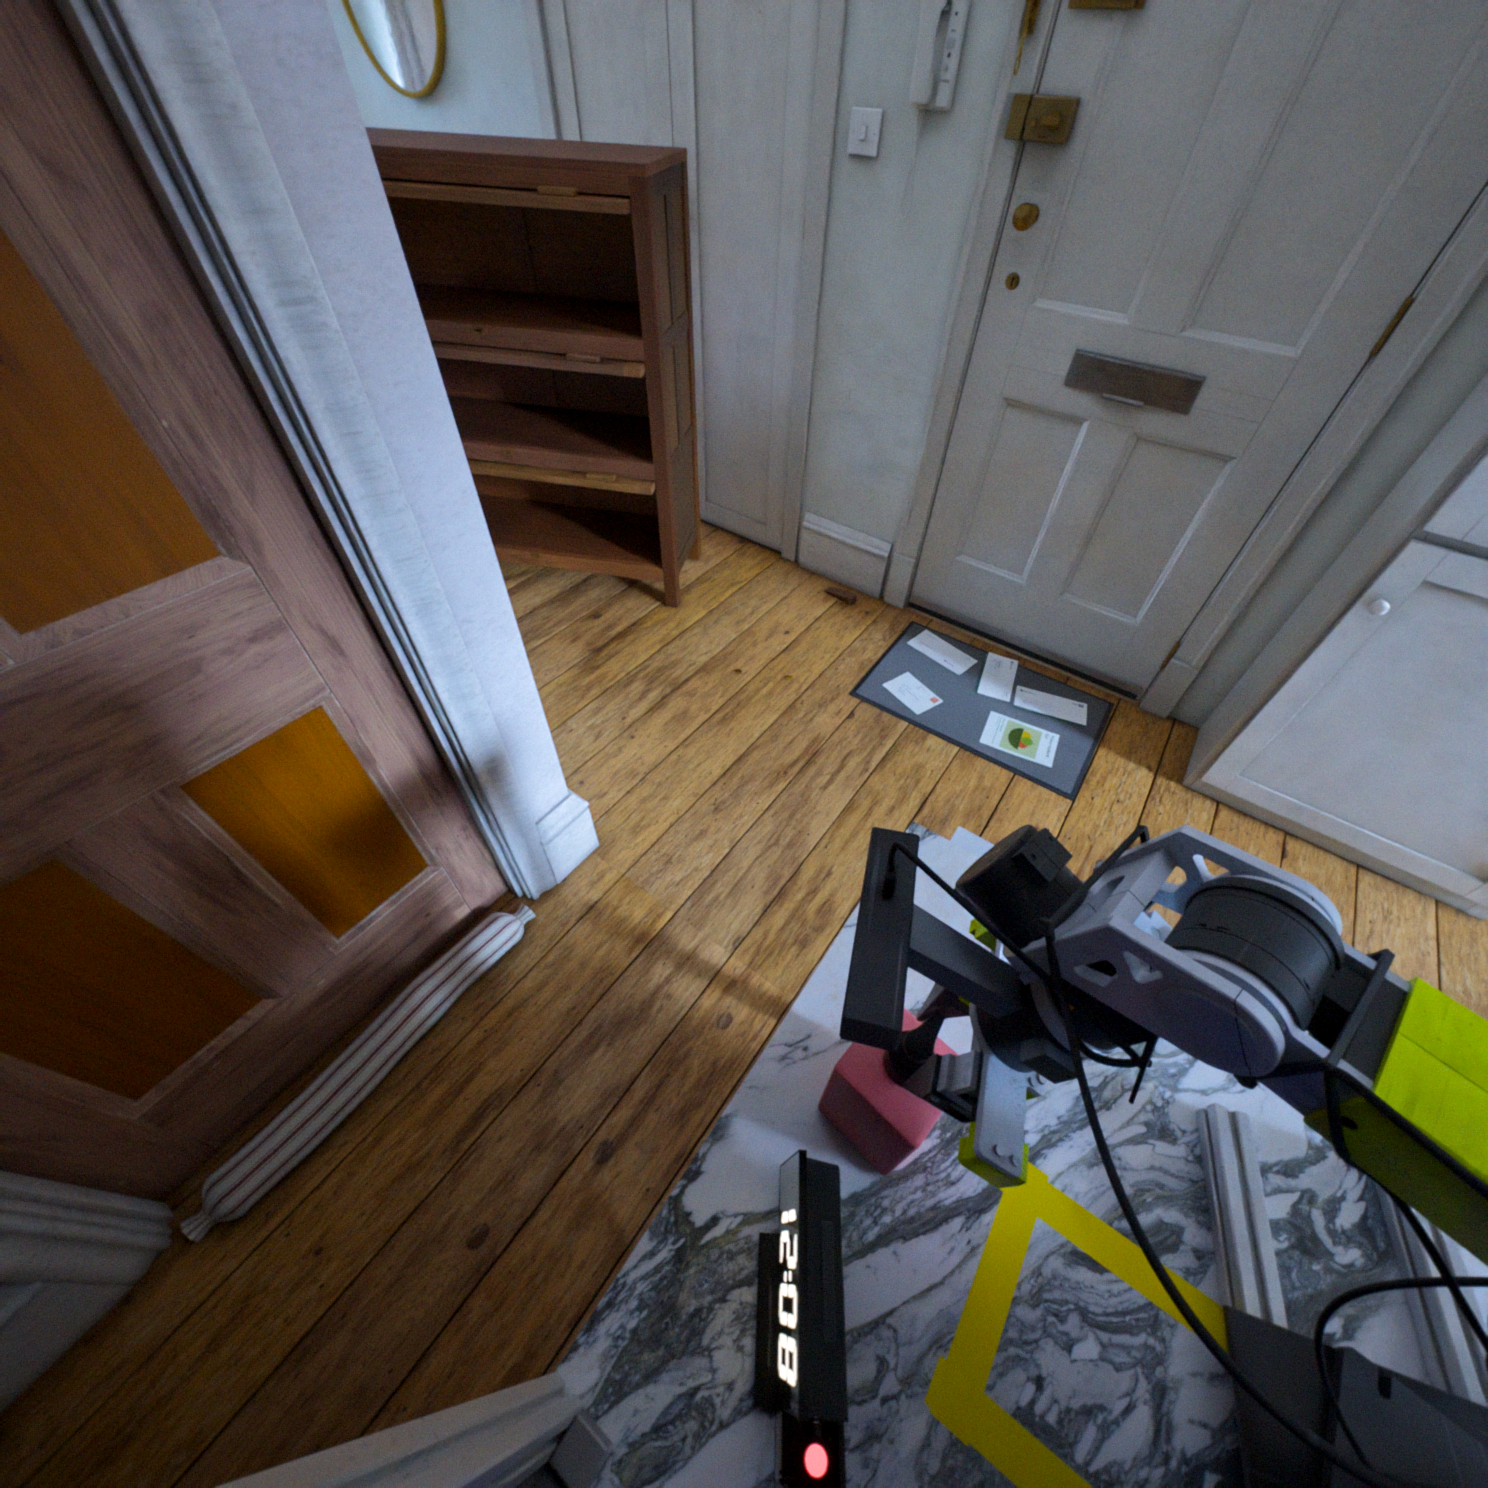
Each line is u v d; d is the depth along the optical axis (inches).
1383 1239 20.49
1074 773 71.18
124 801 30.17
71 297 22.05
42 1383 36.92
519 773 49.63
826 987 25.40
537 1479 14.94
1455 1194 8.52
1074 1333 18.72
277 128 22.76
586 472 77.96
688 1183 20.87
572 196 56.96
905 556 86.69
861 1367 18.08
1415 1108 8.65
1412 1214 10.09
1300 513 58.82
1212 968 9.90
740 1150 21.54
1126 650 76.76
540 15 73.38
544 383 83.85
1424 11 41.04
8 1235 32.36
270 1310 39.35
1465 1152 8.31
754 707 76.94
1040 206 57.46
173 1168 42.06
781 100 64.81
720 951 55.99
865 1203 20.66
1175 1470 16.95
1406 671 52.32
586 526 92.58
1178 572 68.39
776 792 68.20
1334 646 54.00
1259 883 10.74
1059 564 75.45
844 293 71.82
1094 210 55.84
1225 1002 9.52
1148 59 49.01
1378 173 45.80
